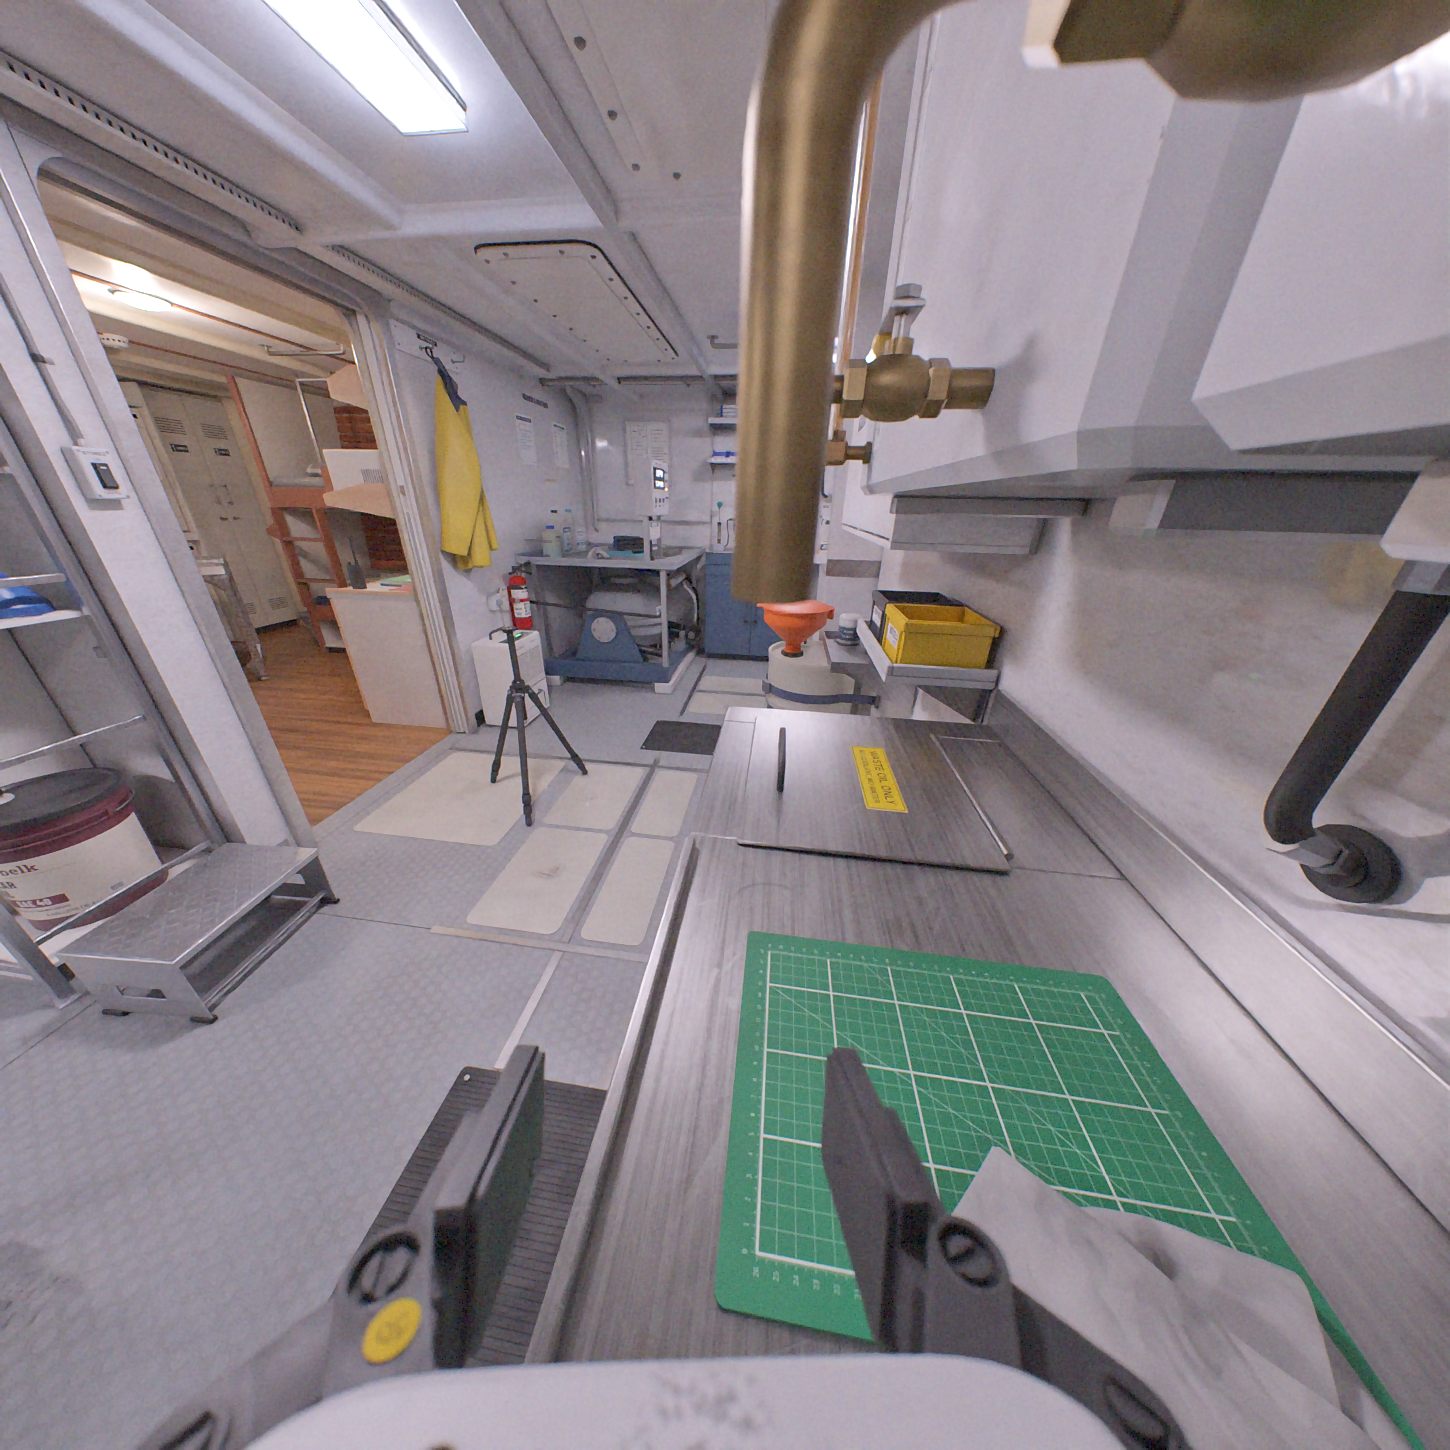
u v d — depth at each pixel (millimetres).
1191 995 377
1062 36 51
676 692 3273
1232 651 415
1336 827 322
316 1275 796
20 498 1088
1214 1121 299
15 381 1017
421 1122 994
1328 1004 314
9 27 817
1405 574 250
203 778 1444
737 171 1107
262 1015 1191
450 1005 1224
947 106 375
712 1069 321
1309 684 353
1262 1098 312
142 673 1302
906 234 489
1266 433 109
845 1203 104
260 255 1456
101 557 1165
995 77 277
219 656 1407
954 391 250
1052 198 201
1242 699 403
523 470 2977
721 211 1239
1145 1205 260
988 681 847
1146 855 471
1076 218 181
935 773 671
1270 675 381
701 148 1031
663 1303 227
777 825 555
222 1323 748
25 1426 663
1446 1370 213
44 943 1254
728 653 3920
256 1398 62
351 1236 839
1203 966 402
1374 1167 280
